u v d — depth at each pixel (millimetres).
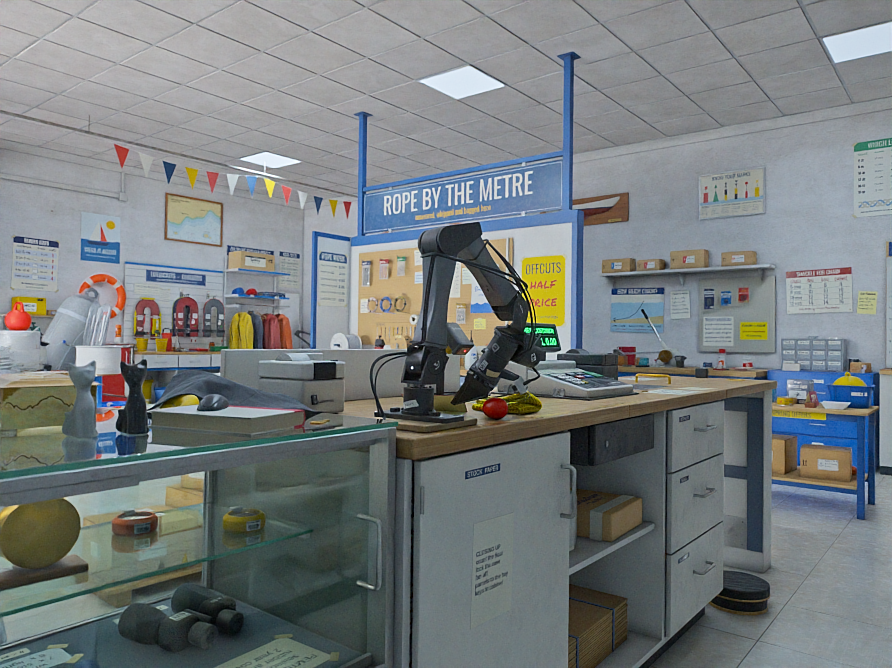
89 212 8591
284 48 5231
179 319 9320
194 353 9166
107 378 8394
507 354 1547
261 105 6519
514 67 5537
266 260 10296
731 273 6990
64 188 8330
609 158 7868
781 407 4541
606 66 5497
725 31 4850
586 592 2279
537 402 1696
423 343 1404
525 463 1521
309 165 8755
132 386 1032
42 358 6278
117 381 8491
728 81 5774
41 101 6486
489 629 1411
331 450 1160
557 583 1635
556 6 4524
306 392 1517
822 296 6458
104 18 4777
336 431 1123
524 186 5533
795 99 6179
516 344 1549
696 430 2397
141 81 5948
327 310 6532
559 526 1643
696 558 2425
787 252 6663
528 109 6536
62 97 6373
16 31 5000
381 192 6554
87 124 7203
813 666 2306
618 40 5020
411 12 4631
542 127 7080
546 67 5529
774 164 6753
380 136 7466
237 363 1660
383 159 8418
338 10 4617
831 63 5398
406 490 1238
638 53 5258
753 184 6867
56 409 1065
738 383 3076
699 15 4637
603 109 6510
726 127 6960
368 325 6557
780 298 6694
